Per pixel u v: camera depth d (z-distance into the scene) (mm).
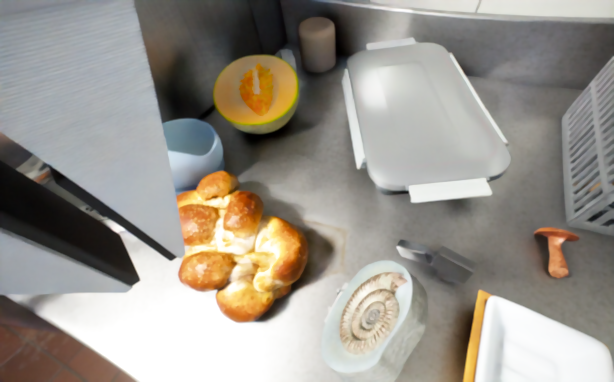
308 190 440
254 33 621
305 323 326
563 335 268
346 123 528
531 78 542
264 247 334
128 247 403
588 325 311
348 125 524
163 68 472
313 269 363
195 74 525
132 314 349
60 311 359
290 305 339
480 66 562
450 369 293
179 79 501
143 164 51
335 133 514
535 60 520
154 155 51
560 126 480
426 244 373
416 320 226
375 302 264
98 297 365
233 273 312
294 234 336
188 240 333
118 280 65
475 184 336
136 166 51
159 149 51
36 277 53
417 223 392
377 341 225
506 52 528
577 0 464
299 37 591
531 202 400
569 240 353
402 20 563
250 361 309
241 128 474
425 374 292
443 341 307
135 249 400
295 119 545
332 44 601
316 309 334
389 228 390
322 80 616
